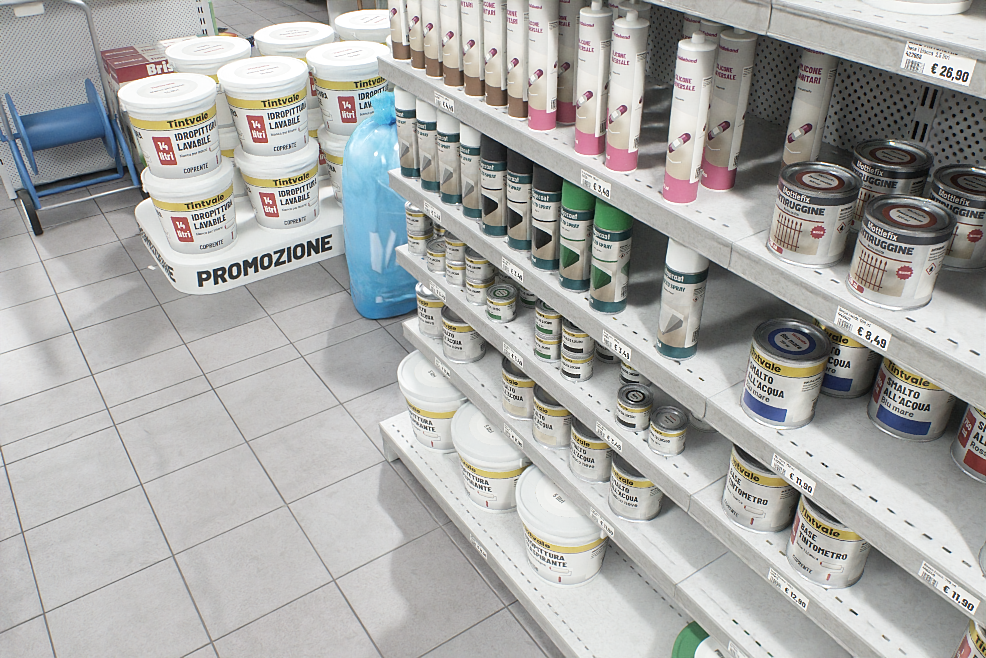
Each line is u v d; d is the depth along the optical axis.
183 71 3.120
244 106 2.907
